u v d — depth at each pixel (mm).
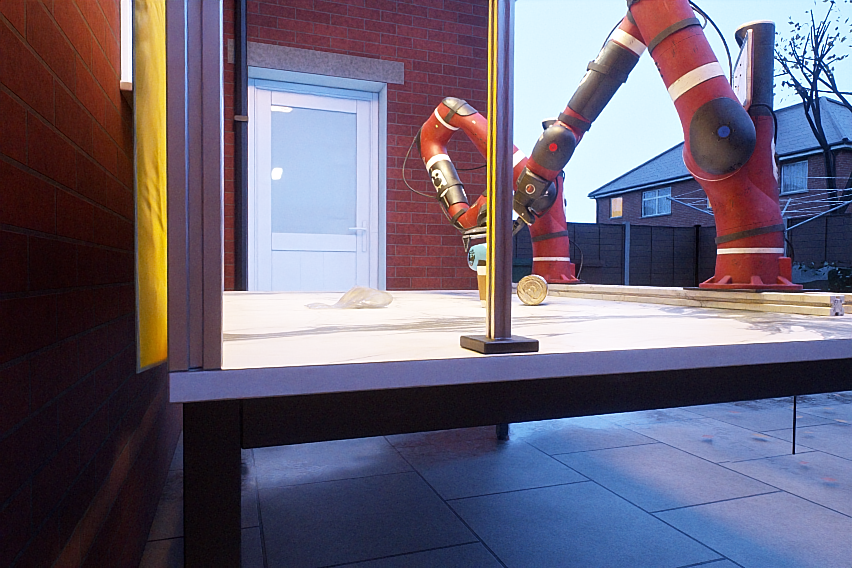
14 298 625
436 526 1698
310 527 1685
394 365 483
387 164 3773
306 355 511
